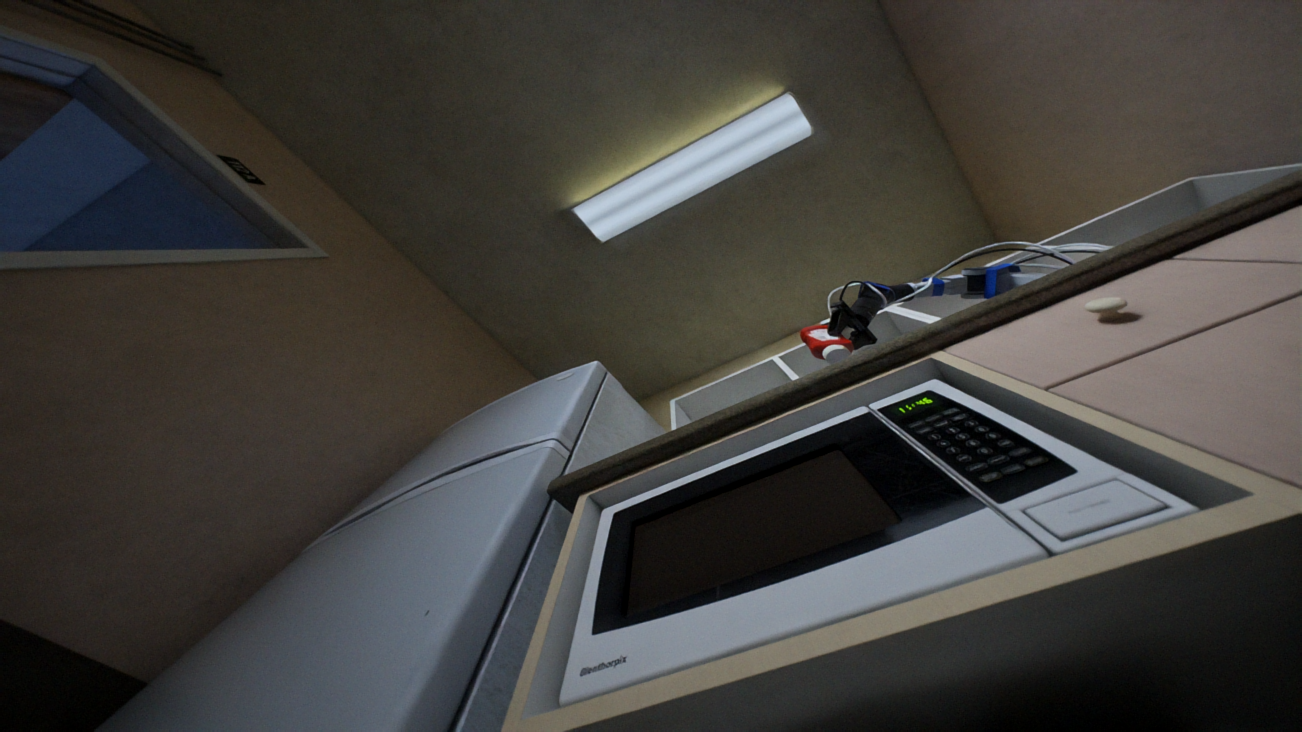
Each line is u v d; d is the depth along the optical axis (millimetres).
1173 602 249
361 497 1120
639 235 2100
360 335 1509
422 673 362
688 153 1888
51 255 906
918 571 303
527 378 2322
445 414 1596
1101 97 1282
